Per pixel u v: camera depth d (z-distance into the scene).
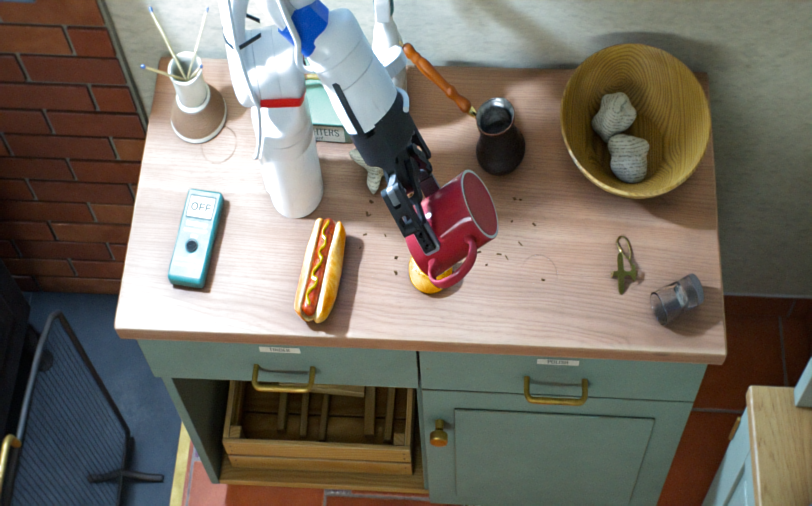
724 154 2.175
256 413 2.476
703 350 1.756
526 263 1.829
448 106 1.959
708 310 1.783
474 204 1.401
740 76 1.998
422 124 1.946
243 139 1.948
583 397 1.873
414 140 1.446
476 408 2.006
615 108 1.855
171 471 2.537
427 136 1.936
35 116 2.181
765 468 1.677
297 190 1.820
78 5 1.931
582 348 1.768
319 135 1.925
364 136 1.339
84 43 2.004
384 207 1.882
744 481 1.790
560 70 1.980
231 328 1.803
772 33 1.909
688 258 1.821
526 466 2.186
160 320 1.814
